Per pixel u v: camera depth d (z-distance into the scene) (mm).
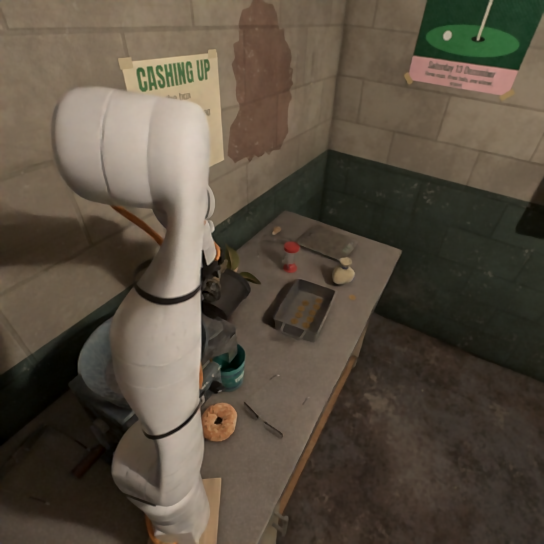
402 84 1511
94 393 562
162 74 760
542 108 1323
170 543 568
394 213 1865
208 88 901
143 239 883
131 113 235
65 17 561
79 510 644
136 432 445
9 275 621
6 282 621
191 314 330
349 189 1920
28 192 601
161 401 350
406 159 1678
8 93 528
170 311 306
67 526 624
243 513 660
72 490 668
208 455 737
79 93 234
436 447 1639
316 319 1075
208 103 920
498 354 2027
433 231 1811
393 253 1402
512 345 1948
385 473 1529
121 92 246
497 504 1468
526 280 1710
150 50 716
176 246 280
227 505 668
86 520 633
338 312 1112
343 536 1336
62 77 587
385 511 1414
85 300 787
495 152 1478
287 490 1353
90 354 633
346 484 1482
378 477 1514
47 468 694
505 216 1597
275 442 771
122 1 632
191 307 326
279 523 1353
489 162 1509
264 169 1315
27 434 742
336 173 1906
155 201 262
